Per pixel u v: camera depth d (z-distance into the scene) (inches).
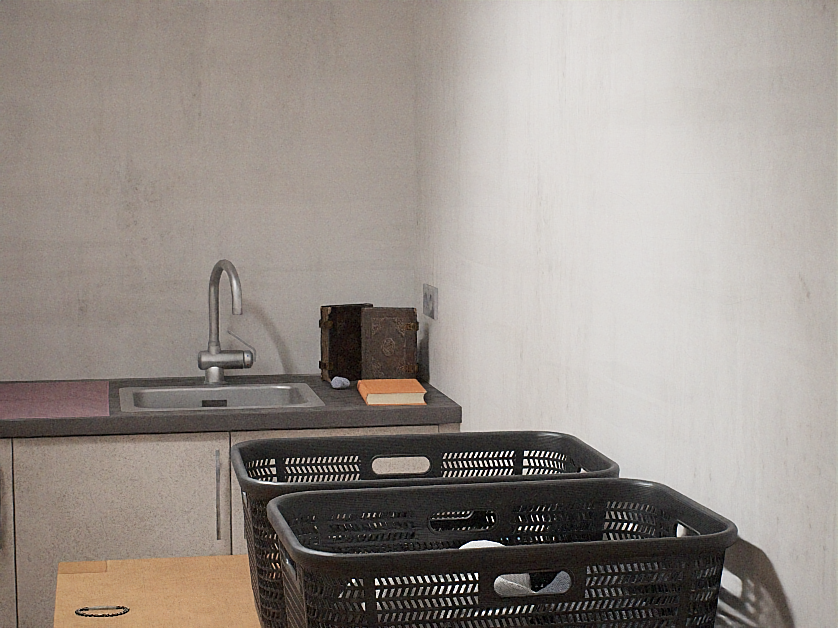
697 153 95.85
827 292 79.11
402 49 178.71
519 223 136.25
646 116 104.55
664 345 102.06
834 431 78.62
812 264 80.72
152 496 154.74
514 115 137.18
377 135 179.09
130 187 174.68
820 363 80.03
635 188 106.96
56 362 174.95
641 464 106.78
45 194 173.09
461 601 82.74
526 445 115.54
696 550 84.42
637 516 98.55
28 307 173.86
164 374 177.22
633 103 107.01
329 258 179.38
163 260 176.05
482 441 115.05
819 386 80.18
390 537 96.34
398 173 179.92
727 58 91.00
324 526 95.48
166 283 176.34
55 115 172.52
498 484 97.83
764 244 86.50
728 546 85.59
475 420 153.38
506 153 140.07
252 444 111.77
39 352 174.51
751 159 87.98
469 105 153.40
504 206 141.10
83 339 175.25
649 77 103.83
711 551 84.83
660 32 101.64
